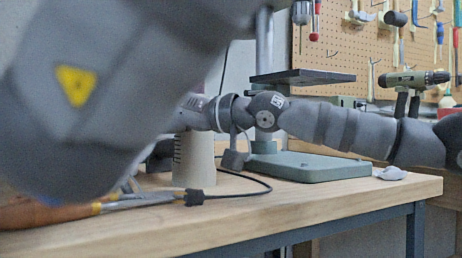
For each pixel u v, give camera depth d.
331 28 1.230
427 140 0.417
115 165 0.155
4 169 0.146
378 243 1.454
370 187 0.585
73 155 0.142
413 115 1.316
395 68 1.450
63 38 0.121
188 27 0.116
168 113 0.155
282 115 0.465
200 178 0.570
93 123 0.136
